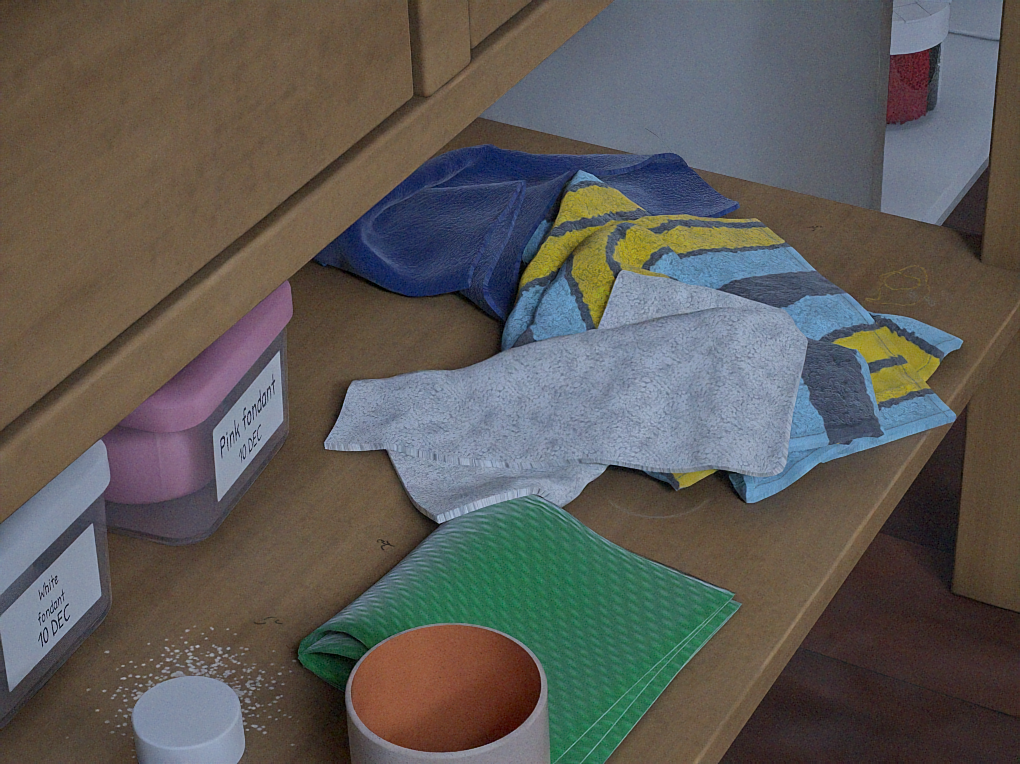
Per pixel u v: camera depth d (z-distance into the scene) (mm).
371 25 612
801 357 1191
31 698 1067
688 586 1108
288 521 1168
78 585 1073
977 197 1878
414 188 1374
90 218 527
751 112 1527
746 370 1178
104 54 517
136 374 555
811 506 1164
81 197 522
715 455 1151
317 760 1028
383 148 630
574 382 1202
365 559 1141
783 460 1145
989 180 1313
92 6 509
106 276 538
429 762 913
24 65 494
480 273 1315
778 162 1537
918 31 1682
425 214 1369
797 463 1179
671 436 1170
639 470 1193
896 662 1428
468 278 1310
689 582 1111
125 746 1039
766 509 1163
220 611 1113
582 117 1597
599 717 1034
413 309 1323
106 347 550
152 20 529
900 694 1405
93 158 523
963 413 1638
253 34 566
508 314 1309
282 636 1097
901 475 1186
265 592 1123
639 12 1531
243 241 587
